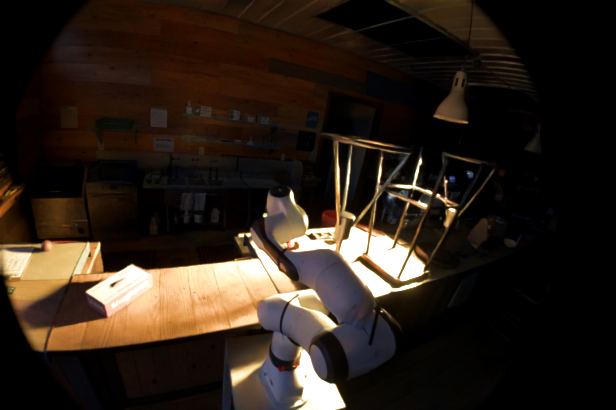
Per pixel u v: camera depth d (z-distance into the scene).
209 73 3.417
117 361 1.154
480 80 3.870
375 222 5.104
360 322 0.492
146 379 1.275
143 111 3.270
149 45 2.985
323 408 0.811
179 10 2.951
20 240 2.336
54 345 0.715
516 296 2.244
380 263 1.529
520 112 5.285
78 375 1.055
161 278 1.165
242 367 0.927
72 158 3.111
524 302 3.066
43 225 2.669
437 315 2.448
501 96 4.365
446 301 2.401
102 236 3.041
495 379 1.859
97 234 3.005
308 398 0.842
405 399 1.728
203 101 3.534
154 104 3.293
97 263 1.527
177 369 1.334
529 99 3.701
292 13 2.880
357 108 5.401
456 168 6.173
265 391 0.843
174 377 1.350
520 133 7.593
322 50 3.911
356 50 3.987
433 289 2.144
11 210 2.156
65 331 0.783
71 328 0.803
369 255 1.608
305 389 0.866
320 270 0.554
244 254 1.895
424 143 5.648
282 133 4.205
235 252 2.133
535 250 3.461
